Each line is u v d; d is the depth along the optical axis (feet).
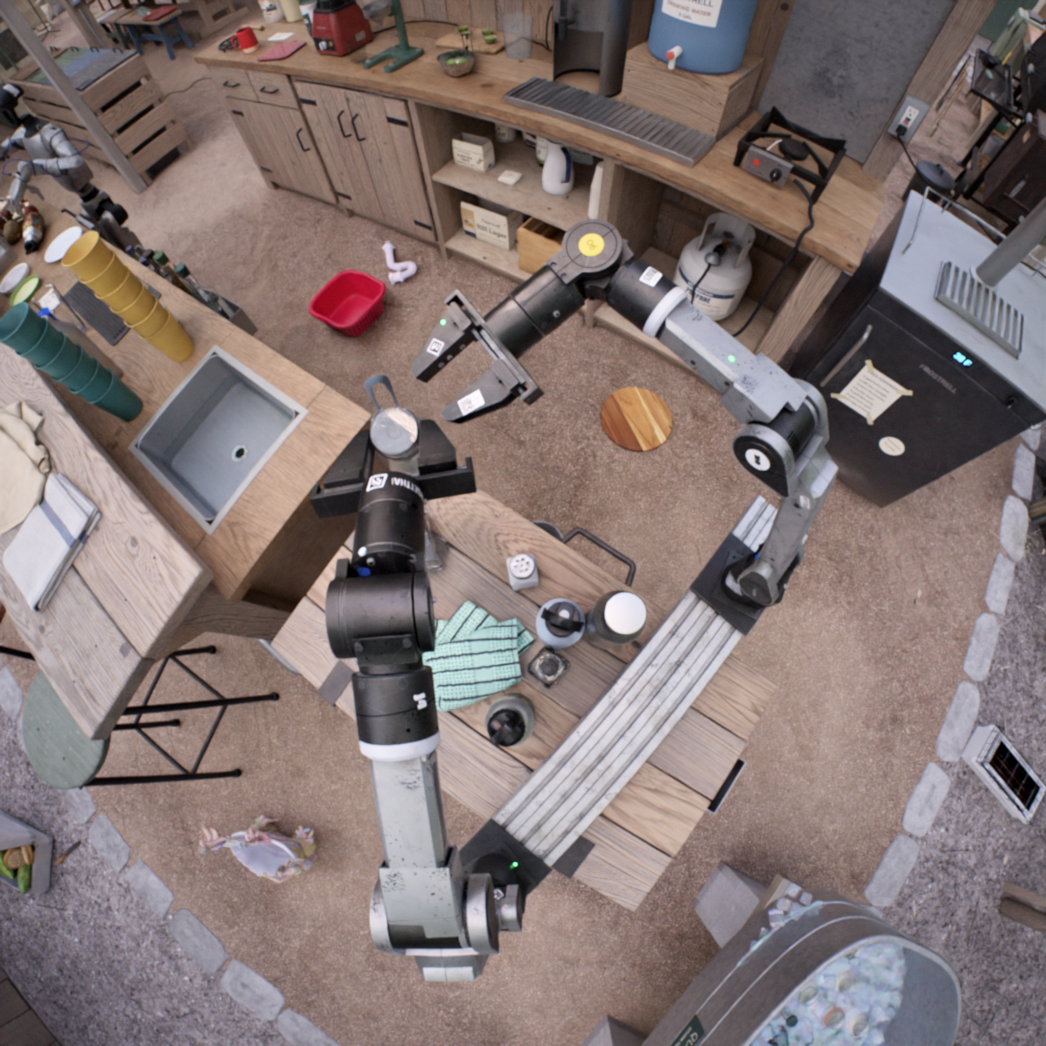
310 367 6.609
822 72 3.346
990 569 5.571
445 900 0.926
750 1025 2.330
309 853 4.604
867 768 4.883
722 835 4.745
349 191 6.767
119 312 2.482
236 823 4.783
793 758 4.975
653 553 5.737
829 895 3.184
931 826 4.598
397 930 0.941
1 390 2.570
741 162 3.793
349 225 7.556
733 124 3.960
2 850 4.117
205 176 8.438
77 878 4.414
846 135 3.736
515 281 6.961
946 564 5.614
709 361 1.348
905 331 3.482
